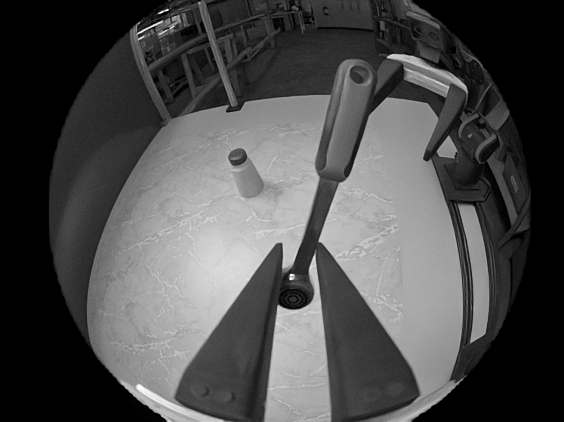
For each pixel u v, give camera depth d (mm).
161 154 688
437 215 396
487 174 1217
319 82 2290
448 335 255
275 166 540
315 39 3977
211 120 748
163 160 661
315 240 121
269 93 2278
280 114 681
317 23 4981
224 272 404
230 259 418
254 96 2296
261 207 477
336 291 82
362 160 509
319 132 592
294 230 433
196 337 333
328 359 62
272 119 671
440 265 337
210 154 618
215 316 356
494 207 1049
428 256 354
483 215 349
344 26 4916
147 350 313
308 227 118
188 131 739
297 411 234
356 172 491
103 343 302
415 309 306
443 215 393
